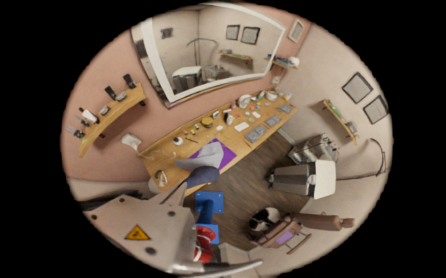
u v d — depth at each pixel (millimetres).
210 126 724
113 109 145
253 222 986
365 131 341
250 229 935
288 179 810
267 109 908
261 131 756
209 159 622
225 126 761
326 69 391
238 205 1137
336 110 602
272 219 995
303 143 1430
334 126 766
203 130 727
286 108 948
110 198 261
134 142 385
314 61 422
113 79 111
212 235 360
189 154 635
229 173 1348
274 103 975
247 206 1136
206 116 753
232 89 653
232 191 1231
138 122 361
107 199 225
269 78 787
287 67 475
